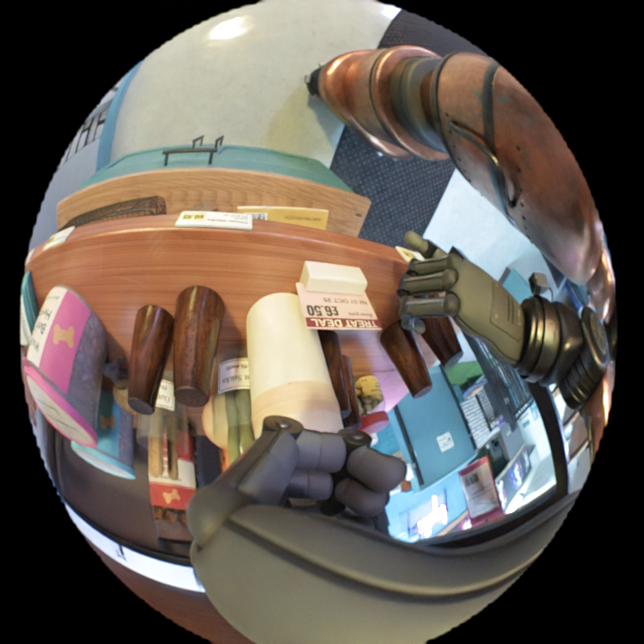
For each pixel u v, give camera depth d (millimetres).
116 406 265
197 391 157
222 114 624
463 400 3538
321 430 158
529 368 115
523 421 4844
